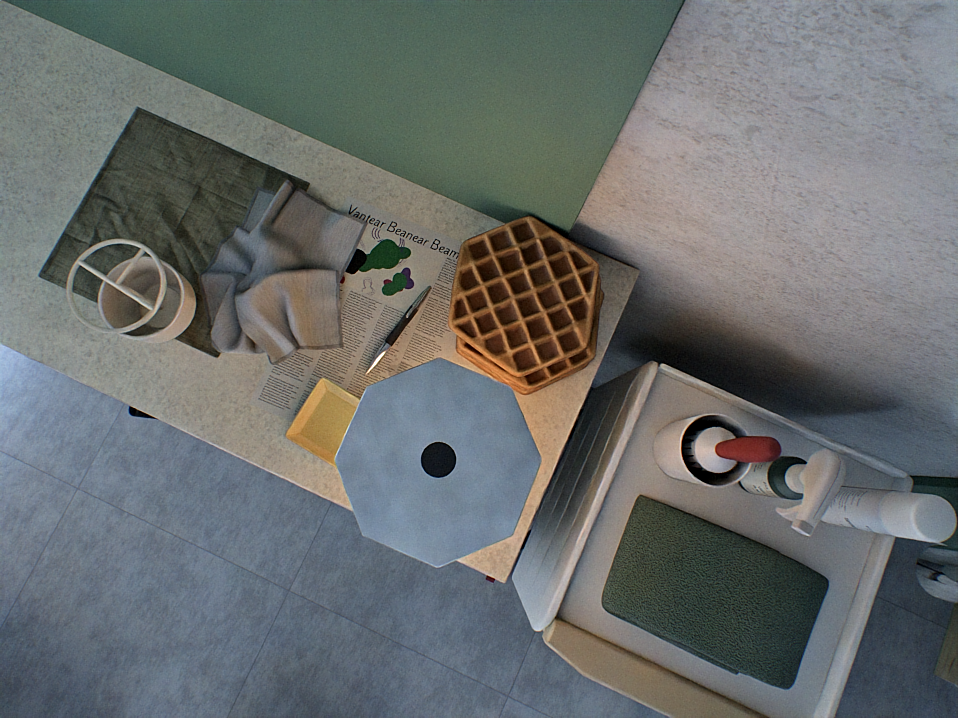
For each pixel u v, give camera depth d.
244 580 1.638
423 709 1.596
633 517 0.832
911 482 0.844
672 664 0.823
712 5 0.406
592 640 0.810
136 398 0.815
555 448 0.814
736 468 0.772
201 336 0.828
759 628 0.797
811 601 0.814
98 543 1.647
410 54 0.572
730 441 0.689
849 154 0.477
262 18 0.627
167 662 1.604
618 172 0.647
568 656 0.806
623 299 0.846
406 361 0.828
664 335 1.077
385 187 0.866
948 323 0.642
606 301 0.845
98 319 0.831
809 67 0.418
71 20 0.853
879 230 0.548
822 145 0.481
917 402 0.870
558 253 0.779
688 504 0.856
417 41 0.548
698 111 0.506
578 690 1.609
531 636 1.627
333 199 0.862
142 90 0.883
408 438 0.543
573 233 0.841
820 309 0.736
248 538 1.655
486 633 1.627
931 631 1.645
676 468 0.782
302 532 1.659
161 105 0.880
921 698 1.618
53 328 0.828
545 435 0.816
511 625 1.631
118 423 1.697
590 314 0.770
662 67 0.478
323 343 0.829
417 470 0.539
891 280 0.613
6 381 1.709
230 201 0.858
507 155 0.671
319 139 0.865
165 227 0.851
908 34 0.365
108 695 1.589
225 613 1.625
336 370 0.825
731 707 0.800
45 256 0.843
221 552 1.648
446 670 1.611
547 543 1.007
